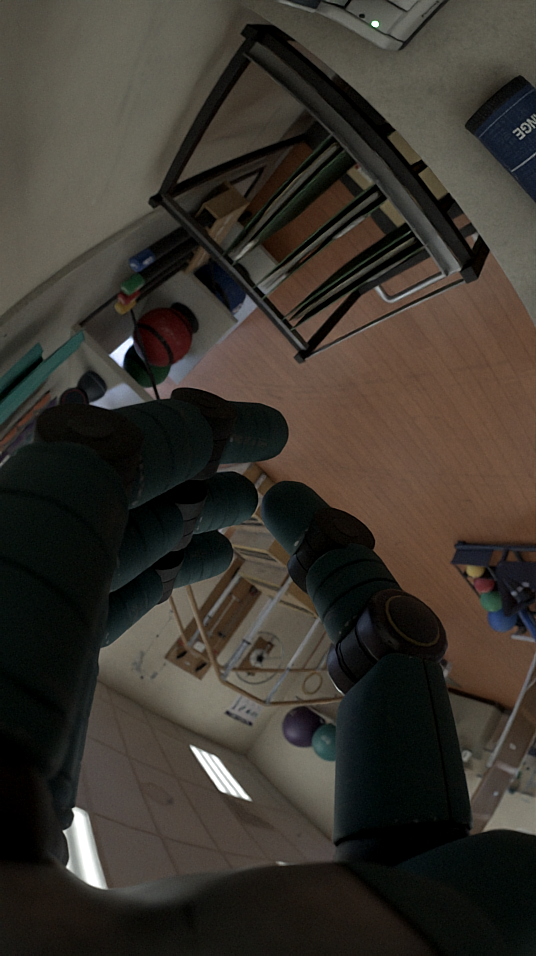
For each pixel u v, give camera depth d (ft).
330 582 0.475
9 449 3.473
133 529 0.391
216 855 6.650
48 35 0.516
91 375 3.221
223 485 0.544
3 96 0.630
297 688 19.369
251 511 0.580
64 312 2.479
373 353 4.727
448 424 4.867
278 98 1.962
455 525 6.549
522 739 6.615
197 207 2.811
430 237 1.327
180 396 0.430
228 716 17.617
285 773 15.151
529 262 0.914
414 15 0.440
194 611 8.241
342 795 0.249
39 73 0.648
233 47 1.142
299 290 4.595
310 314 2.078
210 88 1.398
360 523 0.581
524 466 4.521
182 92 1.292
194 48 1.009
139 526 0.399
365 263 1.718
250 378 6.801
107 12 0.562
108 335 4.054
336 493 8.321
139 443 0.297
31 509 0.183
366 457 6.617
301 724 14.933
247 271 4.263
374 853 0.181
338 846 0.220
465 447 4.982
